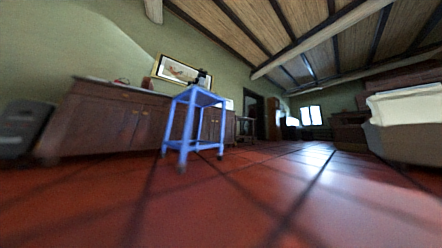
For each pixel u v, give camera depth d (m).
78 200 0.312
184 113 1.056
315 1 1.409
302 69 2.905
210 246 0.199
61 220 0.244
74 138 0.608
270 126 3.090
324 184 0.460
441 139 0.595
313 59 2.503
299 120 4.415
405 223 0.266
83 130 0.633
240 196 0.356
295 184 0.452
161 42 1.439
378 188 0.440
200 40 1.901
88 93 0.668
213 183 0.438
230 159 0.824
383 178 0.546
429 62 2.169
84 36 0.982
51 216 0.254
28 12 0.811
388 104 0.732
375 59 2.439
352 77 2.653
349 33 1.836
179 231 0.226
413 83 2.263
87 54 0.977
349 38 1.931
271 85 3.734
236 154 1.013
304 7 1.480
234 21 1.627
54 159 0.570
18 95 0.736
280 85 3.902
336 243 0.212
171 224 0.242
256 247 0.200
